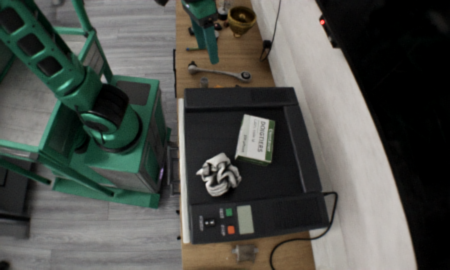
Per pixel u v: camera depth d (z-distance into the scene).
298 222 0.473
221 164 0.516
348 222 0.540
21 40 0.403
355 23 0.398
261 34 1.021
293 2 0.801
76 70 0.501
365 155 0.492
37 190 1.395
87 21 0.733
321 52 0.657
